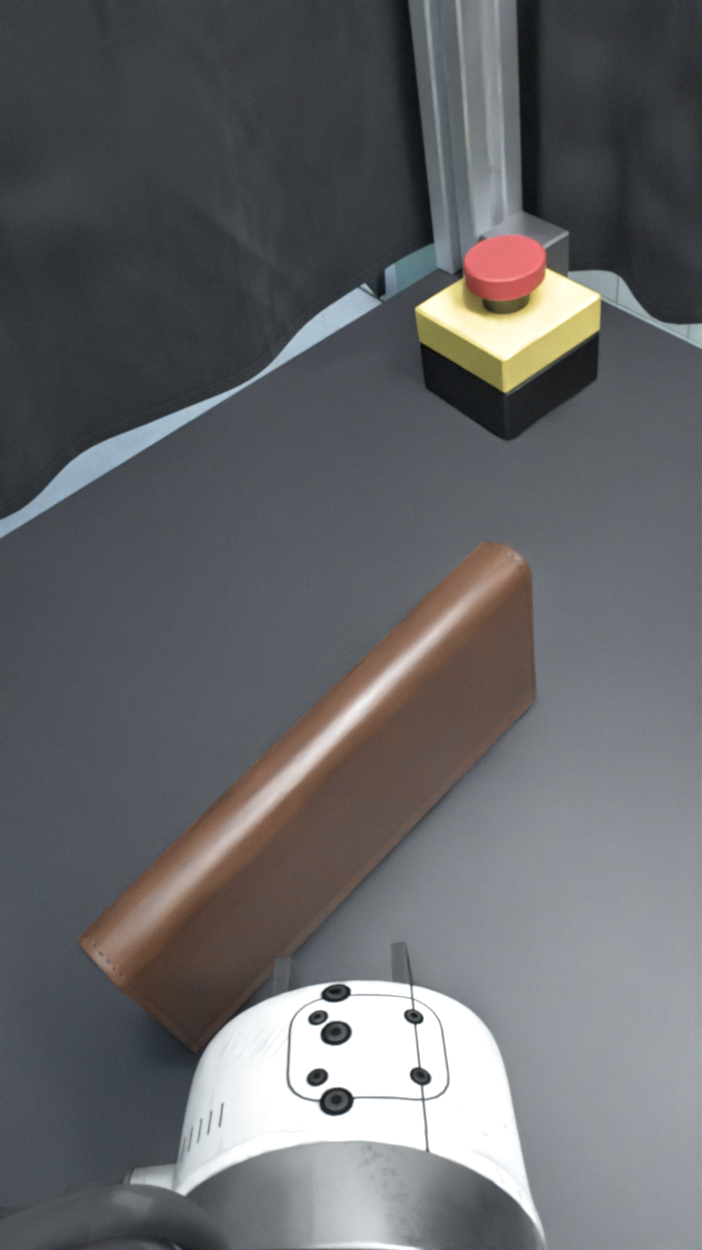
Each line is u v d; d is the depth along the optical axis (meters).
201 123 0.470
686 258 0.505
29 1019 0.358
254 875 0.295
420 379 0.547
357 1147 0.167
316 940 0.357
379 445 0.519
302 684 0.430
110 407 0.549
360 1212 0.156
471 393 0.503
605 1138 0.302
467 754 0.374
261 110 0.500
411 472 0.502
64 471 1.844
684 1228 0.284
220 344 0.548
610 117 0.507
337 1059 0.200
